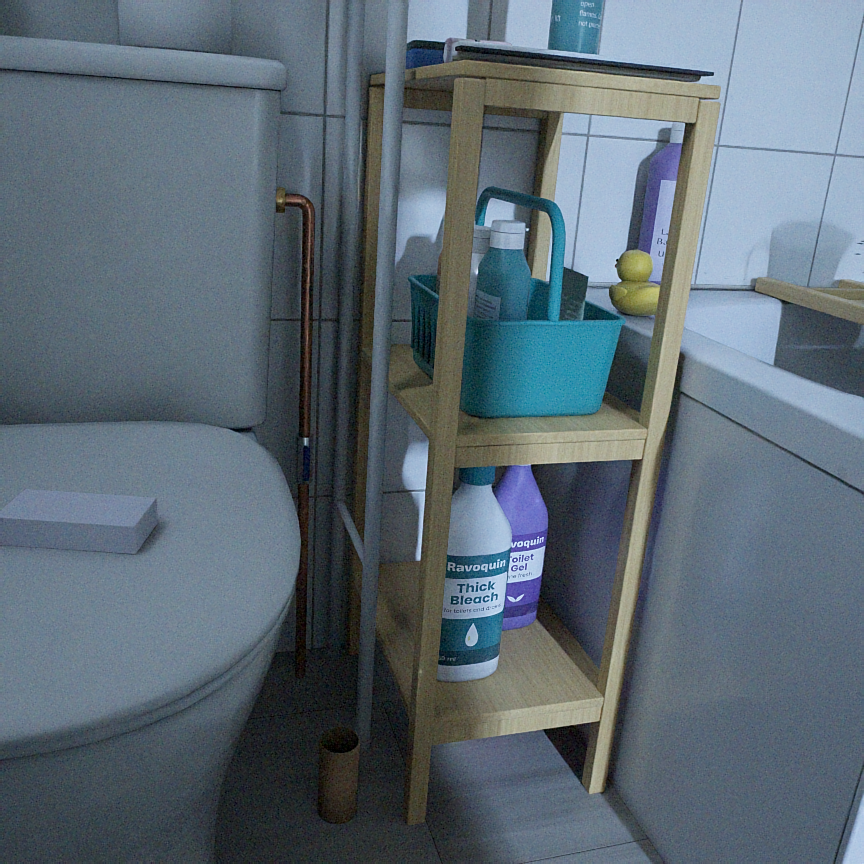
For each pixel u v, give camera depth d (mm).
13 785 468
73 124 793
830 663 689
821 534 694
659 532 929
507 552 958
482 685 994
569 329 850
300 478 1103
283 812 974
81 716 438
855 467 651
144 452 748
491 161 1104
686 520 879
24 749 447
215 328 901
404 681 991
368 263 1077
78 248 834
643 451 887
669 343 848
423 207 1099
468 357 847
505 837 962
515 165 1114
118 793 507
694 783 880
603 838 970
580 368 873
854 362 1289
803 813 724
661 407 871
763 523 763
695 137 781
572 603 1142
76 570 551
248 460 757
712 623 841
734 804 816
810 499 705
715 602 836
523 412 876
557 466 1173
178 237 857
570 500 1137
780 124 1203
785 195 1244
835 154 1244
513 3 1044
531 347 847
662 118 768
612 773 1049
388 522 1242
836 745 685
